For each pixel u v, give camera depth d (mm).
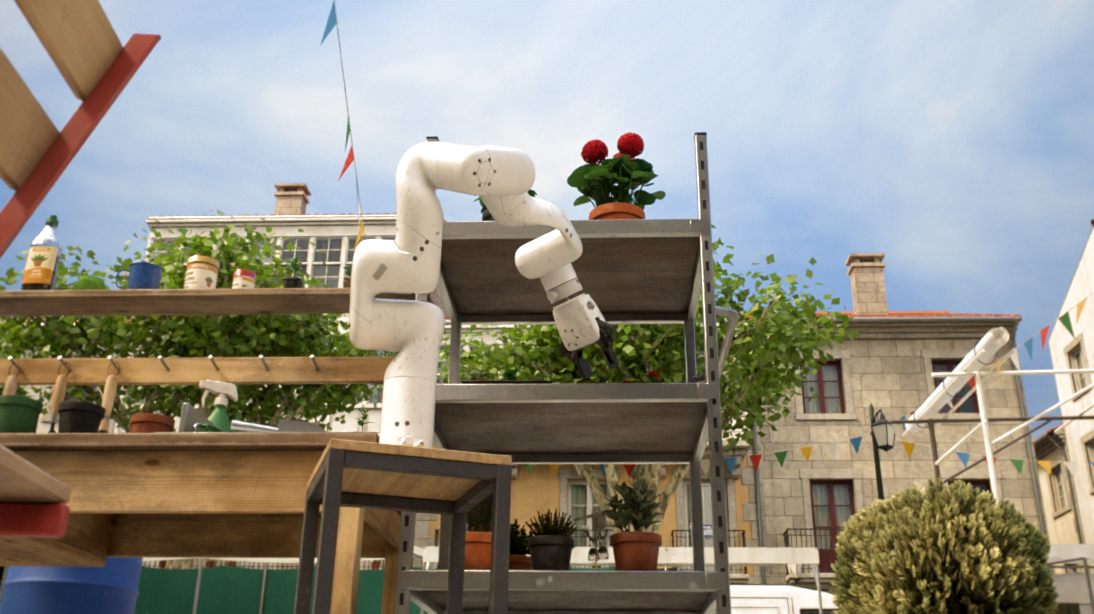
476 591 2208
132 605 3224
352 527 2045
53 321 16300
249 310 2883
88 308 2883
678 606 2402
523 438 2519
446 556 2560
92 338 16495
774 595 14378
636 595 2237
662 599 2292
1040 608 3916
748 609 14297
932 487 4170
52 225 2986
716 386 2167
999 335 5556
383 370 2753
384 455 1663
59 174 834
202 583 13311
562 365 17256
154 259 17021
